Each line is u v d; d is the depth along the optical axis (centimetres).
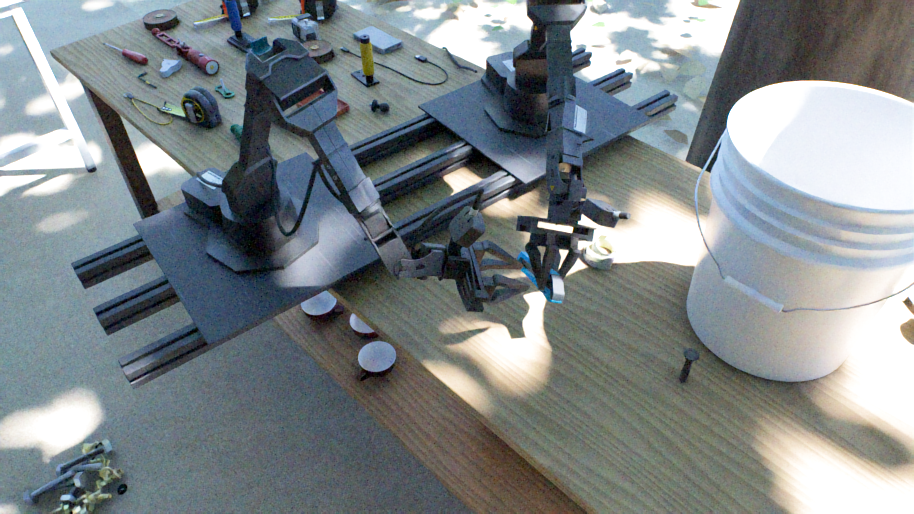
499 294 107.1
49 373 211.9
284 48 94.4
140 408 201.5
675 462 97.0
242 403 201.6
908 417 101.1
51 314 229.8
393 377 179.8
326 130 95.9
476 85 165.3
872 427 100.1
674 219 134.7
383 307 120.2
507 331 115.4
